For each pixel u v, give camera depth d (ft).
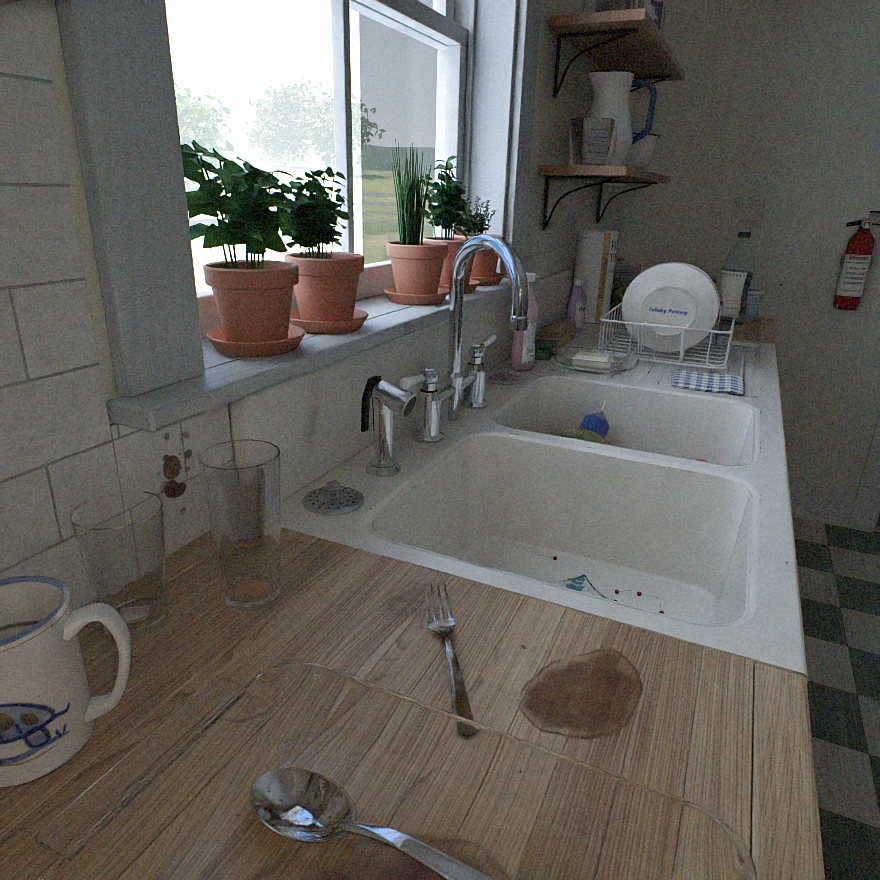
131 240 1.923
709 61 8.026
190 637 1.923
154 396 2.044
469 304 4.037
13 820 1.360
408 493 2.944
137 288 1.971
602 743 1.590
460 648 1.907
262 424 2.542
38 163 1.679
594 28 4.972
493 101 4.647
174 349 2.143
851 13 7.317
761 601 2.167
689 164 8.468
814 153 7.865
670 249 8.885
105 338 1.976
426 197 3.838
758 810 1.426
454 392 3.660
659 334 5.306
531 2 4.463
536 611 2.084
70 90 1.733
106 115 1.783
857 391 8.461
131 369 2.003
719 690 1.770
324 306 2.949
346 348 2.841
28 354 1.743
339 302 2.964
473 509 3.695
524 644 1.931
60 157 1.729
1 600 1.515
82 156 1.789
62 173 1.741
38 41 1.627
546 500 3.588
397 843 1.241
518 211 4.967
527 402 4.462
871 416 8.482
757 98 7.935
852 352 8.348
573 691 1.750
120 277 1.911
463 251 3.322
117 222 1.871
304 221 2.881
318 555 2.369
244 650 1.875
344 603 2.099
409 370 3.630
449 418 3.775
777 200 8.178
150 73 1.883
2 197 1.614
